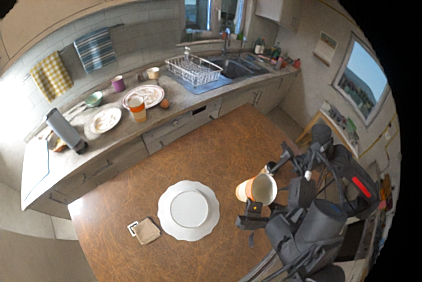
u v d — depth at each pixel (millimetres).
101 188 600
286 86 1425
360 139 680
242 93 925
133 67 864
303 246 91
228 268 405
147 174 632
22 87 390
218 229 495
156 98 710
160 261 437
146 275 404
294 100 1686
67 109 761
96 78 758
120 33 596
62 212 708
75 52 519
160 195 580
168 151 692
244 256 423
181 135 899
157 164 657
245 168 626
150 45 785
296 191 149
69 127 468
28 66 337
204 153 678
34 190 458
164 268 421
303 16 534
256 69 1049
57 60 438
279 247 140
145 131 637
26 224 697
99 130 603
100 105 742
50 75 471
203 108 797
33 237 437
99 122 652
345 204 199
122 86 773
